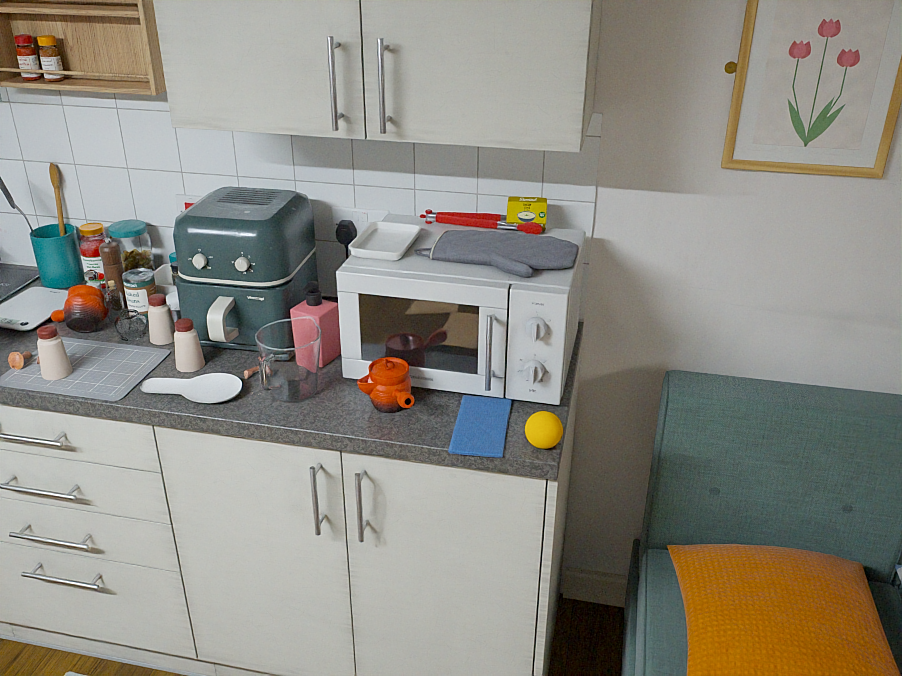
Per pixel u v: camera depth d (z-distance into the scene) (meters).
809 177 1.789
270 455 1.717
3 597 2.134
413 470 1.653
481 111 1.545
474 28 1.481
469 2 1.463
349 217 2.051
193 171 2.098
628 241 1.941
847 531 1.917
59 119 2.114
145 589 1.997
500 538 1.684
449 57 1.513
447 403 1.721
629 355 2.074
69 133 2.126
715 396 1.866
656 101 1.787
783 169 1.776
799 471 1.879
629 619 2.048
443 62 1.520
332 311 1.827
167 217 2.176
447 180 1.962
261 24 1.561
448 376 1.718
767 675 1.580
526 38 1.469
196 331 1.822
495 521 1.667
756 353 1.998
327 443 1.638
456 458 1.585
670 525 2.015
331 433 1.626
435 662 1.892
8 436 1.801
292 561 1.845
